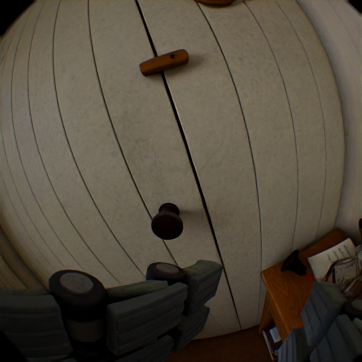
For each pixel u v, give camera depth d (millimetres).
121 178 224
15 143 170
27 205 228
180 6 123
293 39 143
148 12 124
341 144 222
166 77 176
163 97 187
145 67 152
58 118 176
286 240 302
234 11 127
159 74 173
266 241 294
